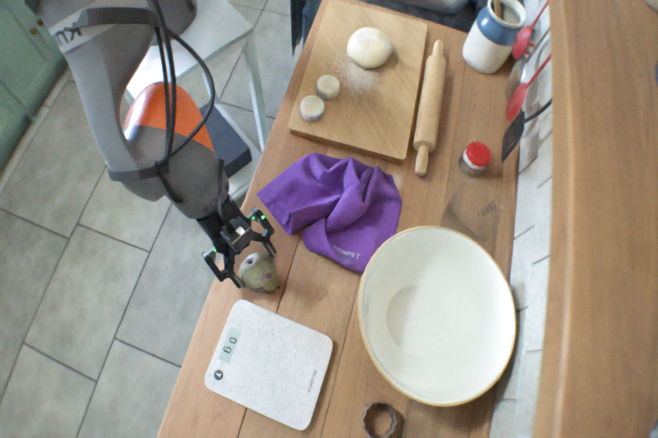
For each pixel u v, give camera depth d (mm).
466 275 708
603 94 260
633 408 181
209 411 666
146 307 1611
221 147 1539
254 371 678
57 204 1769
